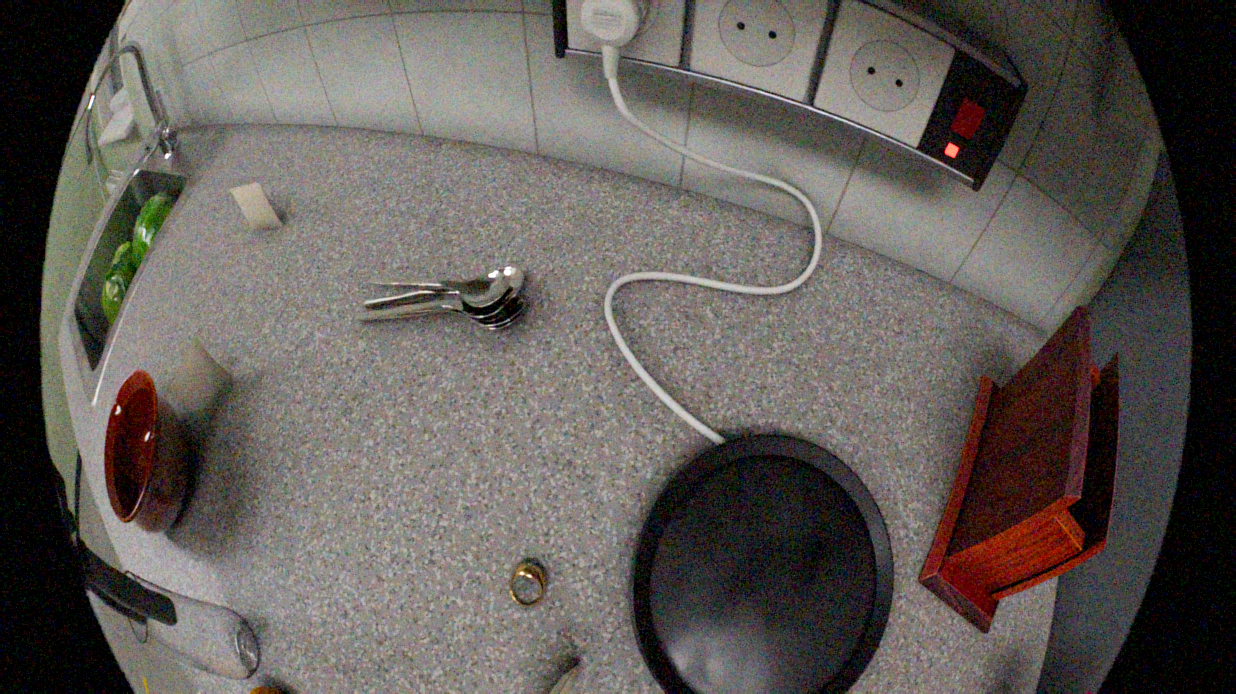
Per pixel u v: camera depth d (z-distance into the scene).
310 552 0.284
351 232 0.428
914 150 0.281
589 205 0.442
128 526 0.251
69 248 0.790
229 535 0.279
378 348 0.367
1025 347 0.378
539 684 0.256
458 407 0.345
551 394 0.352
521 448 0.332
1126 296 0.243
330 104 0.489
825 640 0.252
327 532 0.293
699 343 0.374
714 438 0.320
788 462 0.307
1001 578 0.238
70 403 0.292
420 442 0.331
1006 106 0.216
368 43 0.404
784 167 0.394
